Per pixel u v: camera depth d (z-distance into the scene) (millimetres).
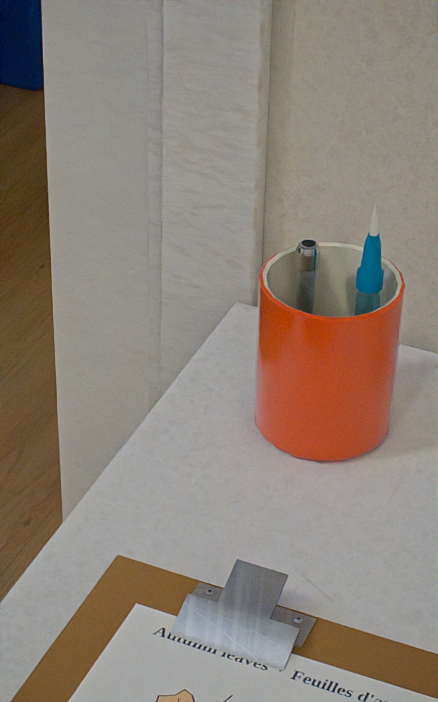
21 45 2888
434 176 976
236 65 972
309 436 916
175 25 973
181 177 1031
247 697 775
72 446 1284
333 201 1015
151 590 834
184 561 860
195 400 974
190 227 1049
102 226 1155
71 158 1134
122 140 1108
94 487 907
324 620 819
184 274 1072
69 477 1304
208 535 877
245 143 999
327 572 855
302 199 1023
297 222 1034
